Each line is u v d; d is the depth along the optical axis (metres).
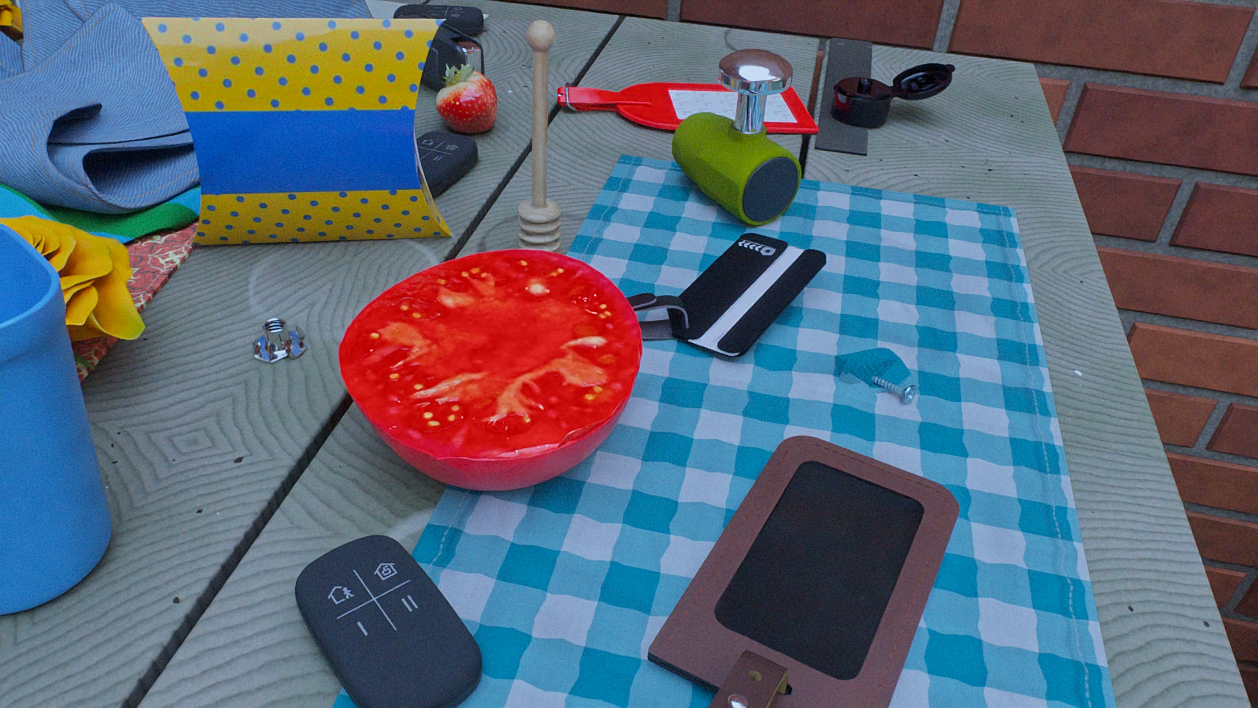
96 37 0.538
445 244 0.461
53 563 0.277
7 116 0.452
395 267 0.443
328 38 0.397
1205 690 0.279
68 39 0.542
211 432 0.349
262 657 0.275
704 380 0.383
